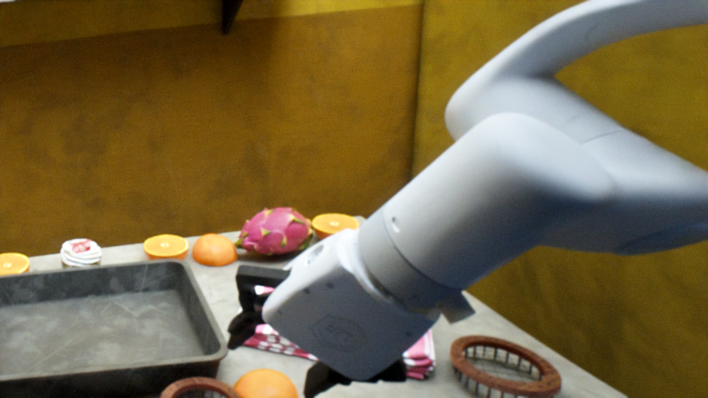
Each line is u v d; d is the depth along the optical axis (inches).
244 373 29.61
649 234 15.44
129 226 80.78
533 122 15.16
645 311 56.04
